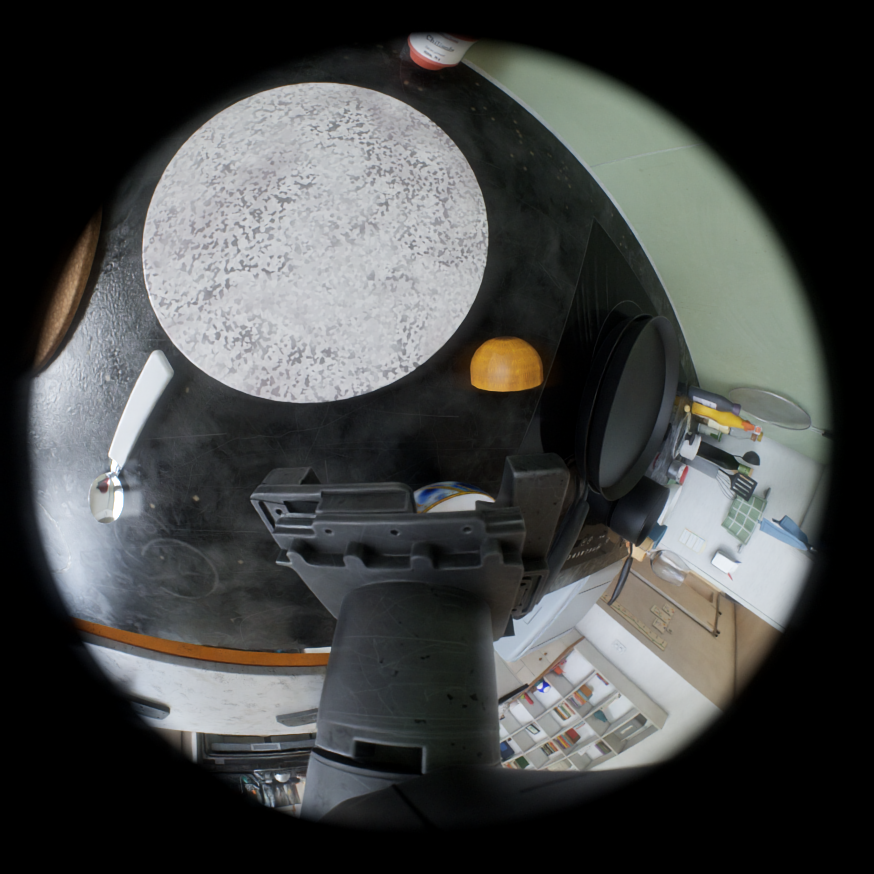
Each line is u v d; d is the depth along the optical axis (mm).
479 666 61
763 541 512
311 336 147
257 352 135
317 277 135
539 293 226
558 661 2082
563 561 266
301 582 221
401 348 174
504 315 218
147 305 100
